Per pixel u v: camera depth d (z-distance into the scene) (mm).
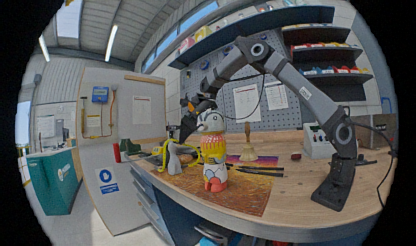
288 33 414
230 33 726
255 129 804
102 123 655
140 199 702
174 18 1604
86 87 499
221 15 858
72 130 1713
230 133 967
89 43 1441
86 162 509
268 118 733
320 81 395
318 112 132
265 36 599
